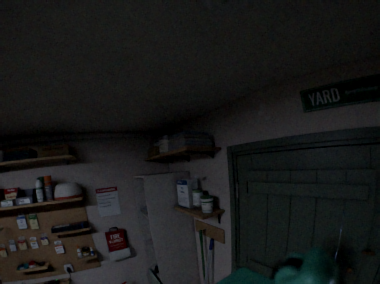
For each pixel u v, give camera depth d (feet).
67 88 1.482
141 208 4.737
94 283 3.620
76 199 3.079
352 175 1.383
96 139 3.930
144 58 1.383
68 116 2.348
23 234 2.394
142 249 4.798
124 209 4.491
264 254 2.591
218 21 0.945
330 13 0.583
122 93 2.101
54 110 1.913
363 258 1.220
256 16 0.849
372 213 1.158
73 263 3.283
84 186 3.730
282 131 2.202
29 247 2.461
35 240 2.588
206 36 1.147
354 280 1.229
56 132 2.984
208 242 4.080
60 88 1.413
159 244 3.830
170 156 4.009
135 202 4.727
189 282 4.406
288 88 1.970
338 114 1.458
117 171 4.371
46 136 2.951
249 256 2.891
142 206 4.760
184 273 4.296
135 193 4.624
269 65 1.620
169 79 1.947
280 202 2.309
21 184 2.489
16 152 2.029
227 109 3.069
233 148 3.033
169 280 3.961
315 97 1.659
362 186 1.249
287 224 2.215
